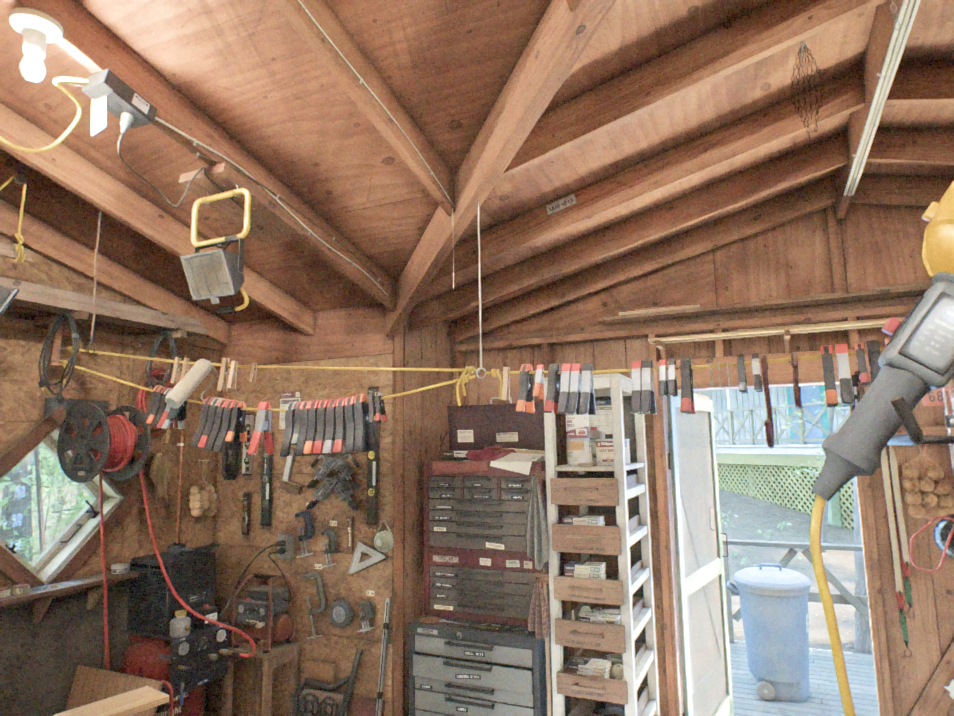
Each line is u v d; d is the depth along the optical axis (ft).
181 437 11.505
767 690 13.778
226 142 7.159
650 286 11.758
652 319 11.301
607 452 9.554
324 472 11.235
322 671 10.667
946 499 9.281
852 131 8.261
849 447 1.625
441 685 9.980
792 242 10.820
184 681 9.515
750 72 6.906
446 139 6.964
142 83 6.209
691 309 10.703
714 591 12.604
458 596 10.529
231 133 7.190
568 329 12.022
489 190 6.807
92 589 9.746
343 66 5.593
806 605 13.963
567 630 9.065
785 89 7.417
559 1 5.070
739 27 5.948
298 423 7.320
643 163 8.268
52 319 9.211
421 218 8.490
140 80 6.191
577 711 9.519
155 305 11.142
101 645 9.988
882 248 10.243
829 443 1.670
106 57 5.875
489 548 10.398
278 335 12.068
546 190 8.428
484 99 6.353
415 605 11.005
